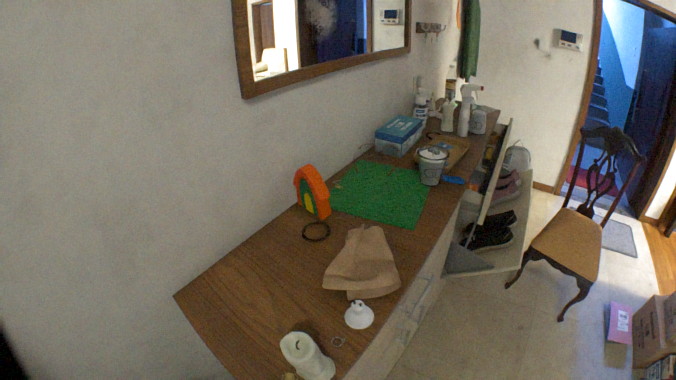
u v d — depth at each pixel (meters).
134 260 0.304
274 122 0.557
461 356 0.991
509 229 0.912
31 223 0.111
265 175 0.571
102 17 0.180
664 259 1.129
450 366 0.949
